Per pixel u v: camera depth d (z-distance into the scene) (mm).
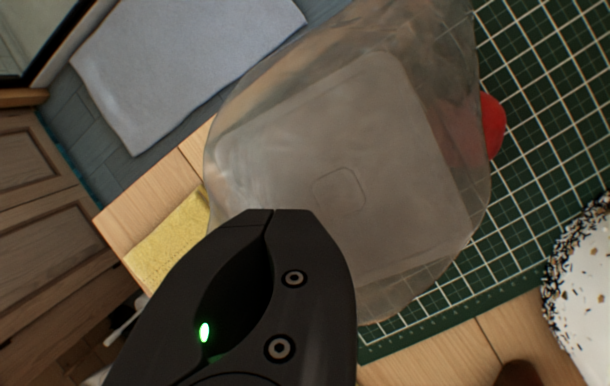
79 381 1426
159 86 1312
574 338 262
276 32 1157
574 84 272
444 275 343
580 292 259
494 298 338
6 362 893
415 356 378
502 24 274
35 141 1361
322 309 97
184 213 382
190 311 100
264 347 88
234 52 1214
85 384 1295
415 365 381
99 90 1367
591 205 289
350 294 101
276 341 89
